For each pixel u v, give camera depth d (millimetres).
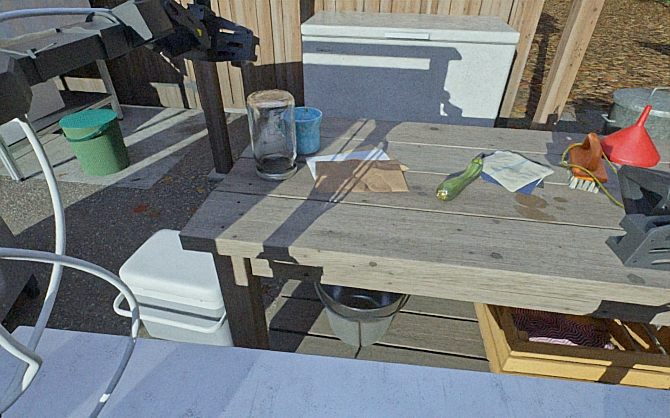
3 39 2087
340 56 2187
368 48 2138
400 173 817
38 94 2498
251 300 764
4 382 501
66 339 557
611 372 902
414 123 1062
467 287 672
